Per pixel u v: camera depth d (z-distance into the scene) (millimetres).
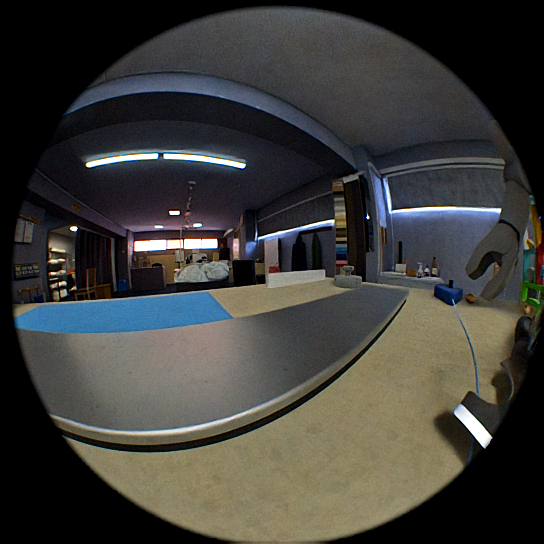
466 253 701
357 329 91
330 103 701
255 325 105
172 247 5583
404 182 1144
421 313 140
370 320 103
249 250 4159
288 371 57
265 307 213
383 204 1456
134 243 4509
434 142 598
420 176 953
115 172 983
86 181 681
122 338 58
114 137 457
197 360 59
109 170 864
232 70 350
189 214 3688
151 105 305
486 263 88
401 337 101
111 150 588
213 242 6698
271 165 1893
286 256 3253
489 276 449
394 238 1445
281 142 1050
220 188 2531
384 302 145
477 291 589
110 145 512
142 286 3768
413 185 1066
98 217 1740
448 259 902
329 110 793
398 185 1223
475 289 614
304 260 2652
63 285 1453
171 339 74
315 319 115
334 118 887
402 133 760
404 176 1123
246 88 534
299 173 2121
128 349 51
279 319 117
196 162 1558
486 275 486
